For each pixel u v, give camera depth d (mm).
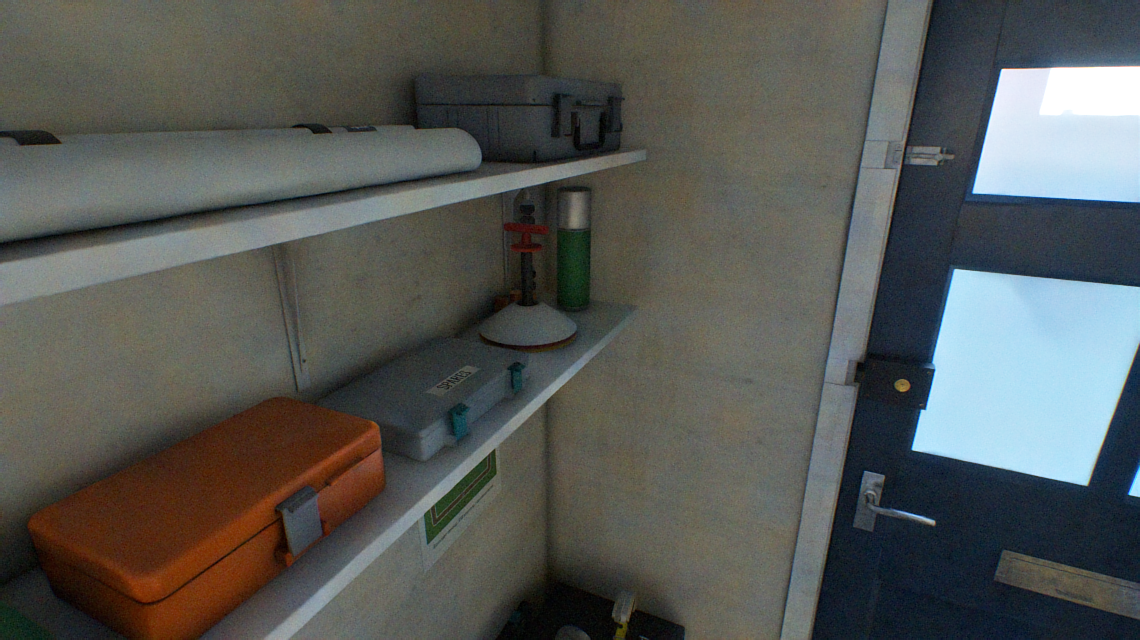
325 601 545
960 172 1049
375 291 928
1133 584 1134
